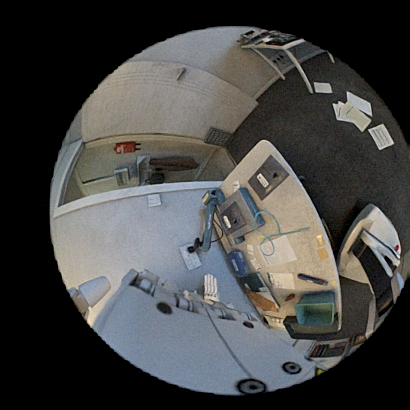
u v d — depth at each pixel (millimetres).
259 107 1040
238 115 1138
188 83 510
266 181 443
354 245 463
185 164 1531
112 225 389
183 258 592
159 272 470
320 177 819
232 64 452
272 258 495
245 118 1229
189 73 402
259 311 620
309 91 529
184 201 772
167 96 544
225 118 1123
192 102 745
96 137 320
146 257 463
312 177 876
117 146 689
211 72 512
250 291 602
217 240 791
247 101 950
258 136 1178
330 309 261
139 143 911
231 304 596
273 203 454
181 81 456
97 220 318
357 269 381
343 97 304
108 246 329
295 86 615
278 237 460
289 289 440
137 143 890
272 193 449
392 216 265
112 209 416
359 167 510
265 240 512
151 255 486
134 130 653
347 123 443
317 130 703
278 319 489
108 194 405
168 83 412
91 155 439
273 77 669
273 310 514
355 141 459
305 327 340
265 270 536
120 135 588
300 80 523
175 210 701
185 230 684
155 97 481
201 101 776
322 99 501
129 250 413
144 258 453
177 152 1431
